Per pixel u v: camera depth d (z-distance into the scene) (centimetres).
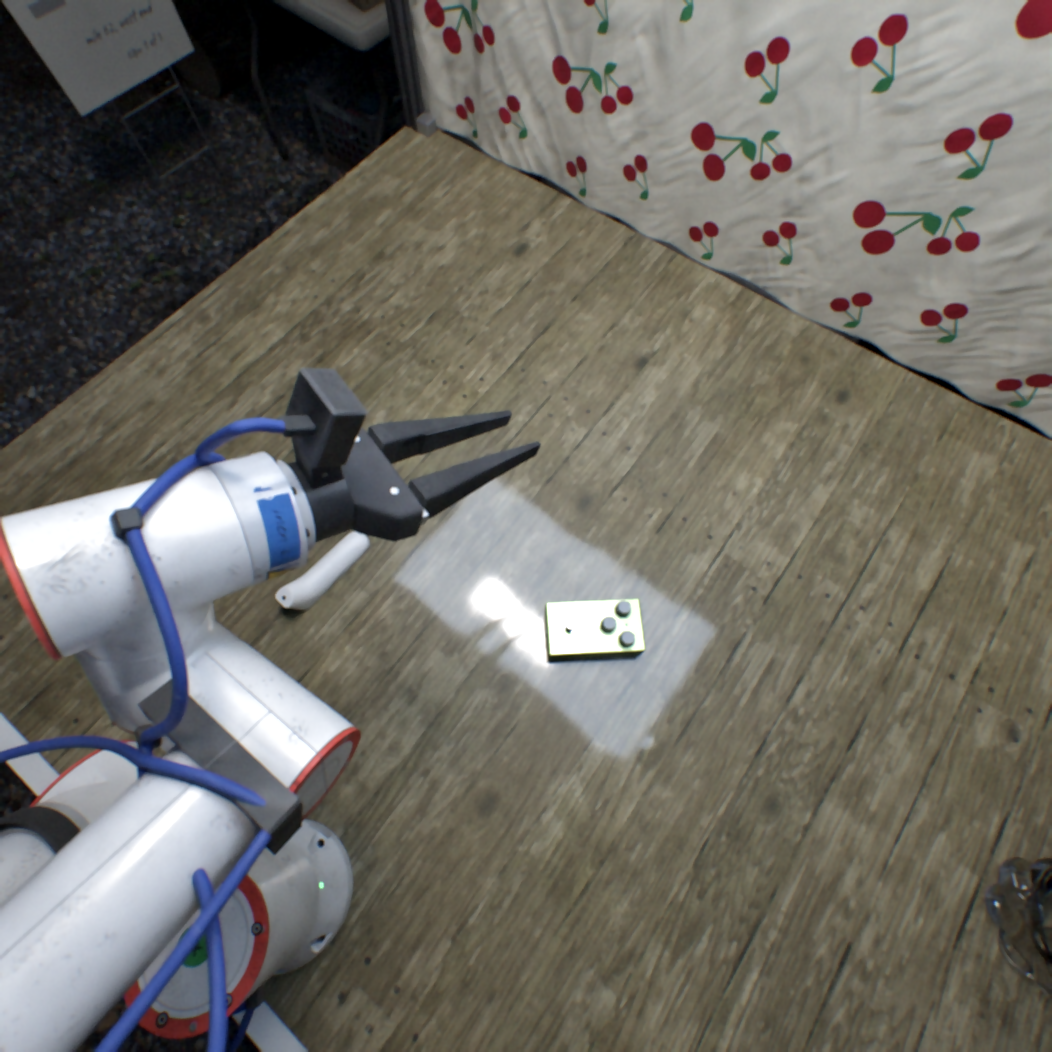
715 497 86.9
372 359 97.7
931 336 89.1
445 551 84.5
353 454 41.1
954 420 91.2
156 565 30.9
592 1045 62.8
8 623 81.6
